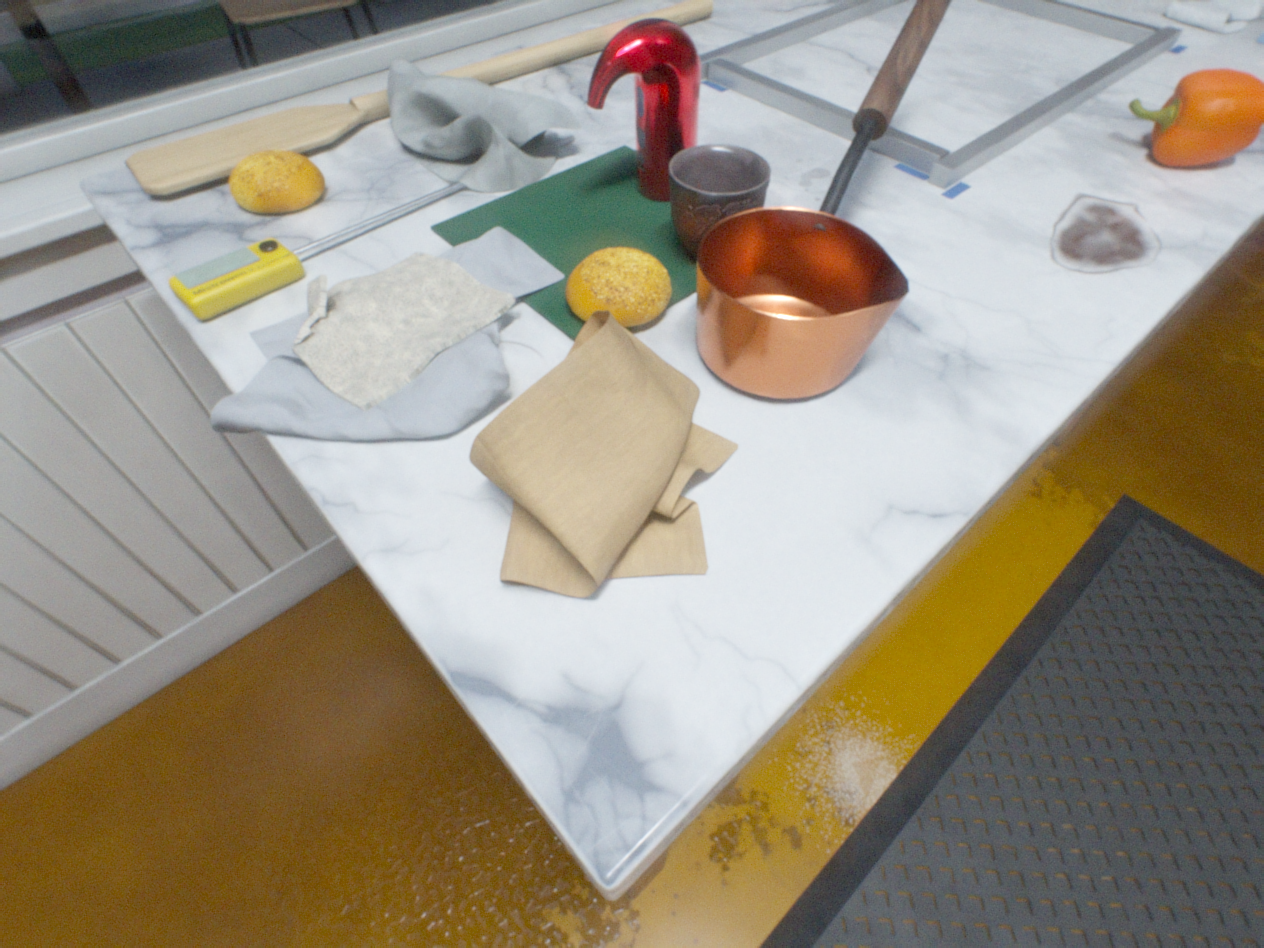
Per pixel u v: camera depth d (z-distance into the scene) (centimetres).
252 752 110.2
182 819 103.9
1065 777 107.3
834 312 48.2
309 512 116.6
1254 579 130.8
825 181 62.2
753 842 102.3
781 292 49.7
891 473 40.3
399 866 100.0
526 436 33.0
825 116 67.8
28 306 72.0
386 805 105.3
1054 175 63.1
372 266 53.3
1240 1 91.2
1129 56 76.6
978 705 115.0
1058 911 95.9
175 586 106.7
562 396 32.9
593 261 47.4
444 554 36.5
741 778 108.1
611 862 27.4
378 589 36.1
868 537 37.4
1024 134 66.6
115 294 78.0
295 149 62.8
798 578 35.7
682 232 50.5
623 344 34.6
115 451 87.9
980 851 100.6
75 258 72.3
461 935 94.7
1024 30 86.9
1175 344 176.0
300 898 97.4
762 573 35.9
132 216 57.7
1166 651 122.1
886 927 94.6
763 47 79.9
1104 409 160.8
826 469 40.5
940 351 47.3
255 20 197.1
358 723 113.2
